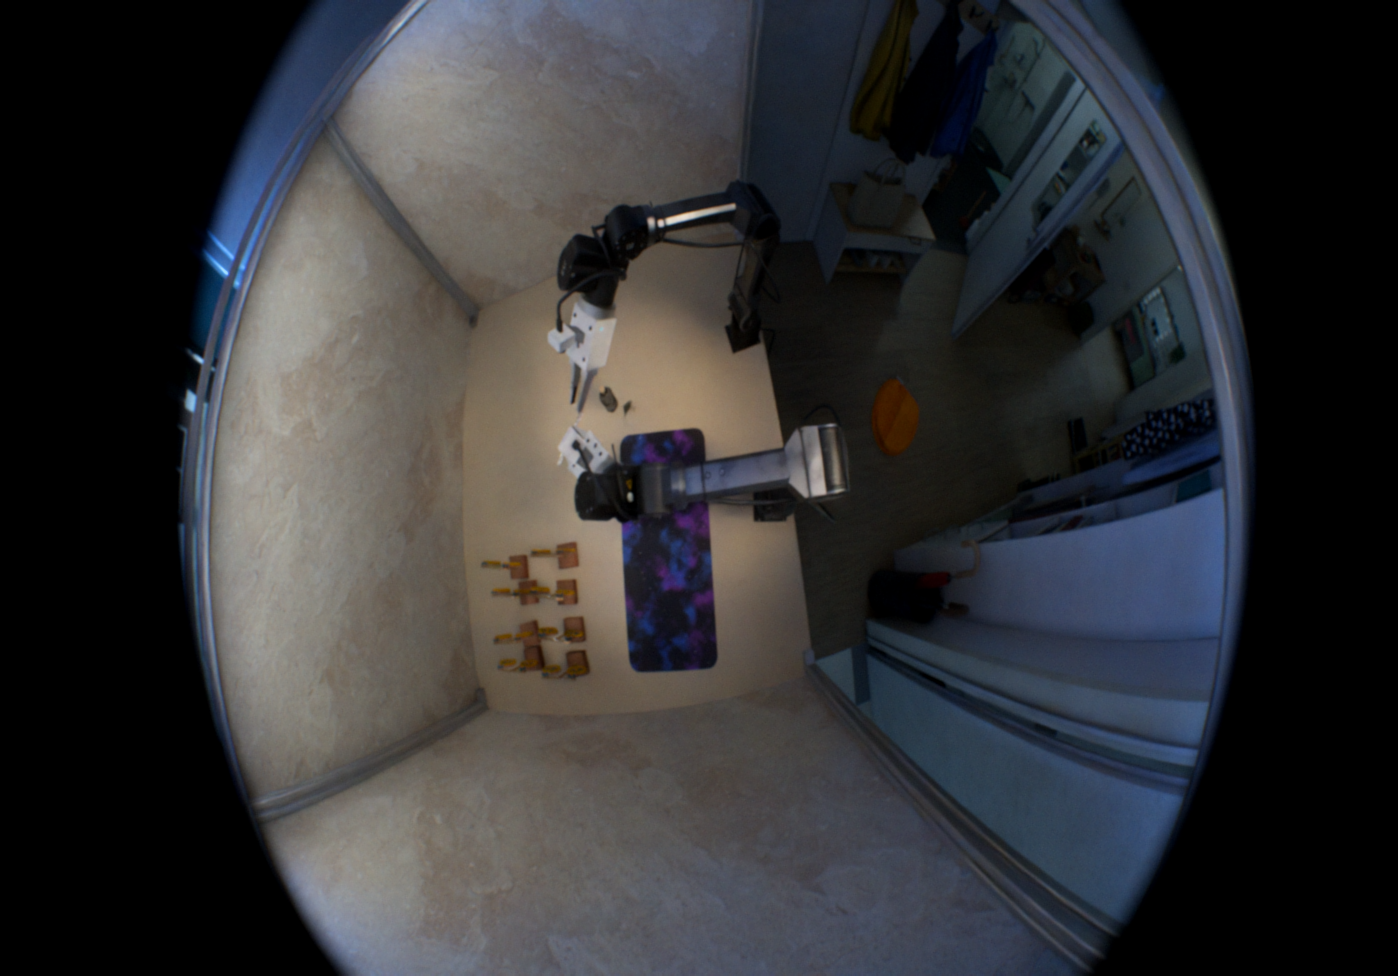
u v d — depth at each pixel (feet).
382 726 1.111
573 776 1.581
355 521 1.296
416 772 1.110
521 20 0.963
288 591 0.532
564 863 0.881
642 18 1.282
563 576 2.732
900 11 2.016
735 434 2.972
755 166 4.881
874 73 2.923
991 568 3.033
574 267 1.390
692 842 1.064
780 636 2.690
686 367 3.070
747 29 1.443
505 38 1.012
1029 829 1.114
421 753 1.344
